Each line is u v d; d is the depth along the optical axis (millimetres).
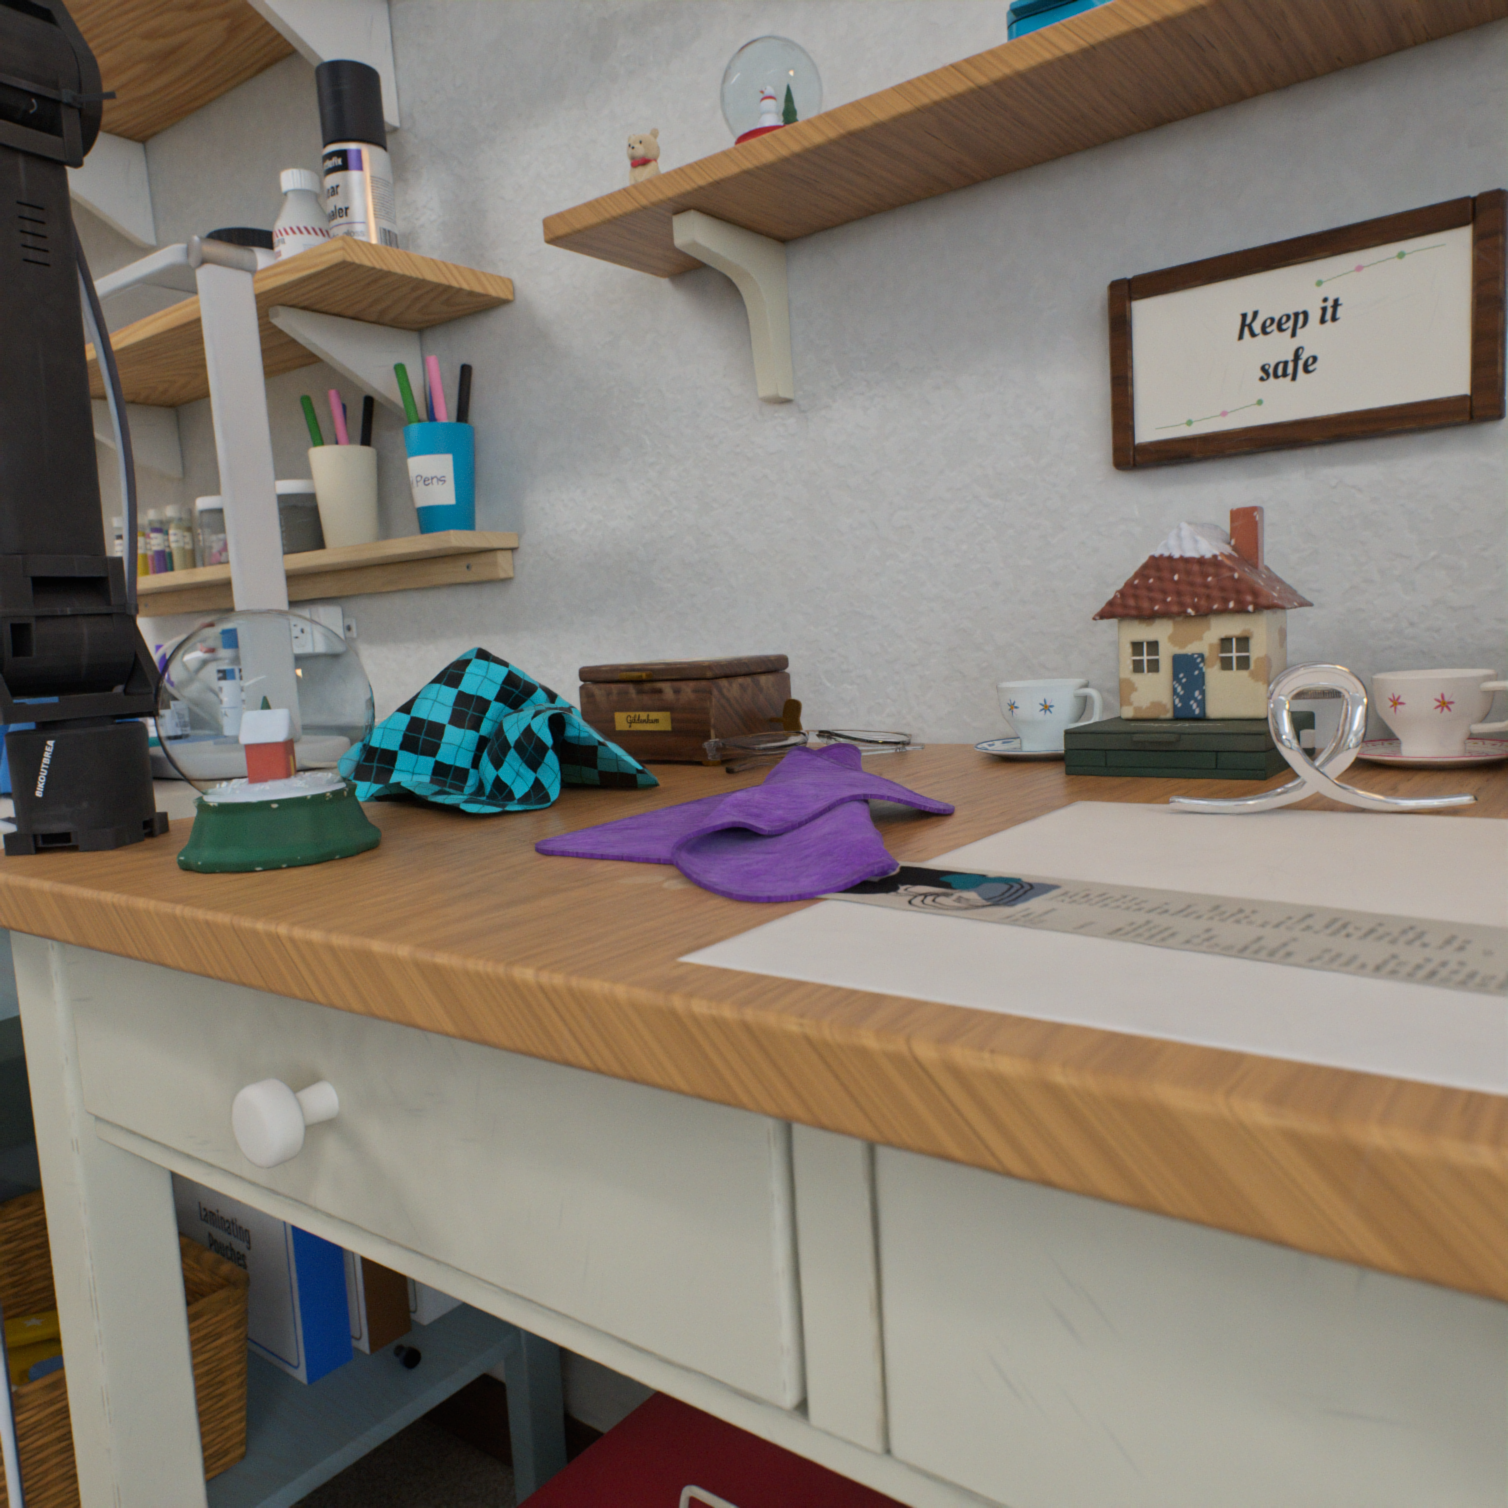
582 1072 356
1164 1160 218
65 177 576
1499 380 603
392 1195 425
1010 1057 237
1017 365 770
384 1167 426
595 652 1032
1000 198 763
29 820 572
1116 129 698
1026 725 698
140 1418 603
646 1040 295
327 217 1083
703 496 939
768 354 856
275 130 1210
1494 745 597
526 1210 380
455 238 1072
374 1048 420
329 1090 438
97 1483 606
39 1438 822
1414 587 651
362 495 1133
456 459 1040
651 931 353
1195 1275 248
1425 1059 222
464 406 1061
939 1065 244
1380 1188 196
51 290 572
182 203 1328
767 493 901
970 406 793
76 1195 579
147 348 1123
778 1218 317
